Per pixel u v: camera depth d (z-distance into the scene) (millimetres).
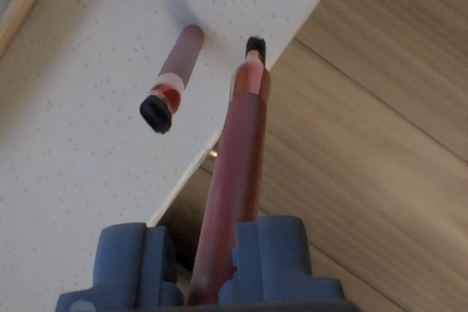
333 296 156
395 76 1333
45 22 463
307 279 160
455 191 1363
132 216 481
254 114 254
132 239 174
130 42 464
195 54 410
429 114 1343
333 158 1357
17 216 482
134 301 157
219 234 197
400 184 1363
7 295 490
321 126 1349
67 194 479
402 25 1320
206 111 470
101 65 467
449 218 1371
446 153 1353
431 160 1355
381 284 1392
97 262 171
